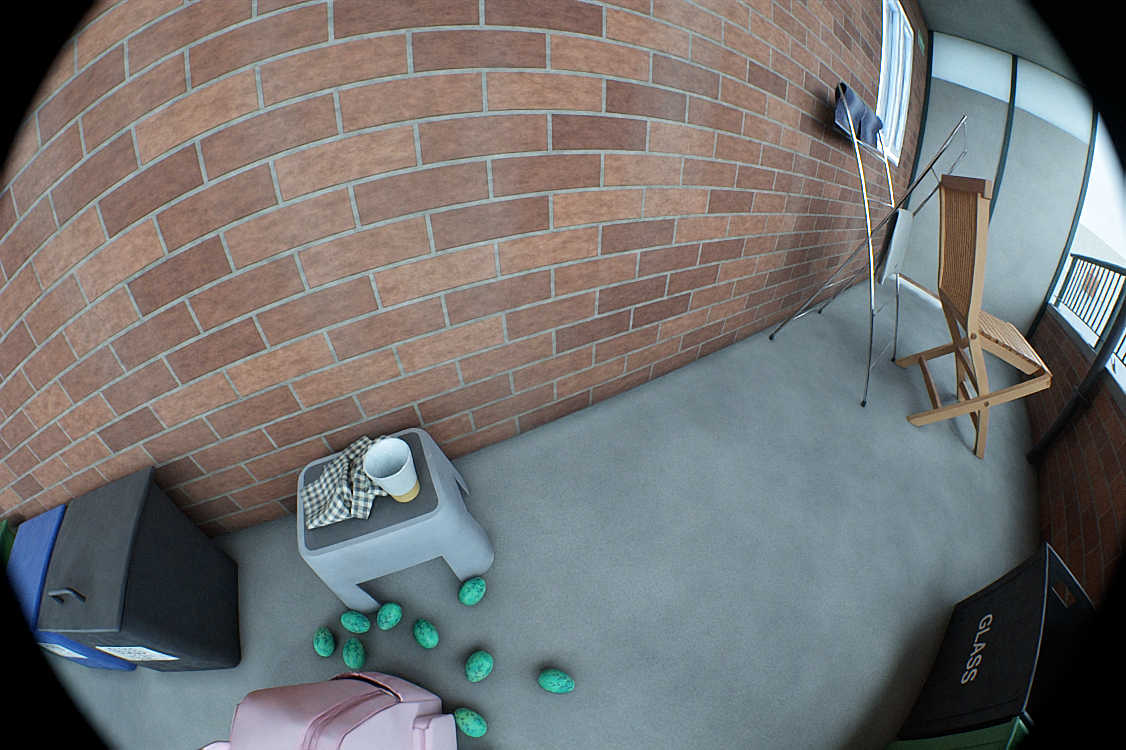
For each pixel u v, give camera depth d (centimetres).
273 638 40.3
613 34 42.1
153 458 37.0
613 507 72.9
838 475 73.3
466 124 43.1
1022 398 83.4
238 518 56.5
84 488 23.7
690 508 71.5
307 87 28.0
